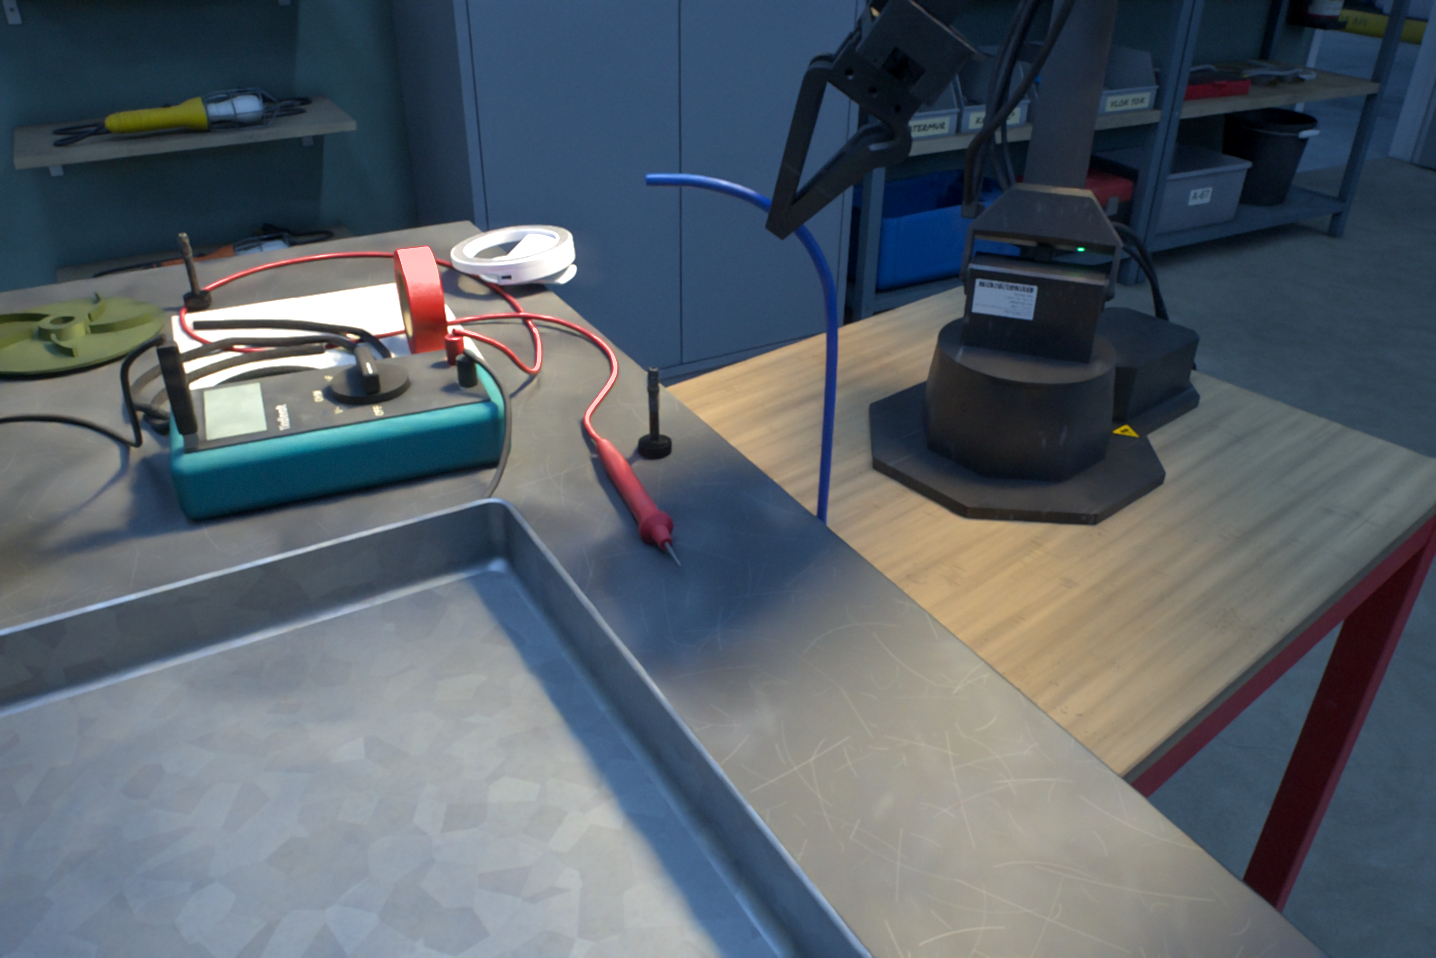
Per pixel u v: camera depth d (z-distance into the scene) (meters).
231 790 0.353
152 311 0.697
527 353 0.662
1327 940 1.271
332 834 0.338
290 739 0.374
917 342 0.967
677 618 0.441
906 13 0.383
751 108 2.277
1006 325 0.742
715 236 2.376
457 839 0.338
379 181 2.404
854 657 0.422
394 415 0.515
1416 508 0.736
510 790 0.355
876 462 0.769
